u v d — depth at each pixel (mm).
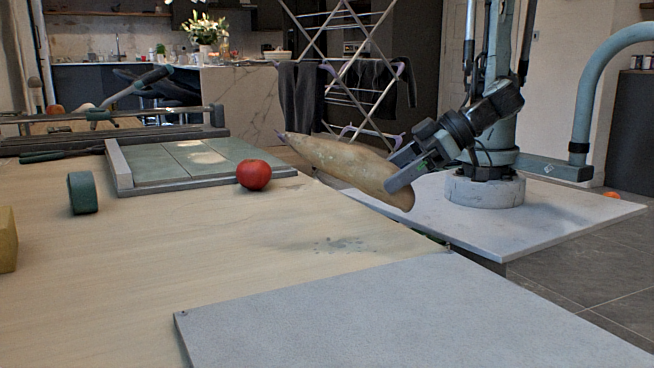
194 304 501
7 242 570
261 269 580
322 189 914
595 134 3724
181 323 443
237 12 8351
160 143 1271
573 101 3854
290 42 6888
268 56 4625
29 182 984
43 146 1248
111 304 503
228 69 4225
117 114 1358
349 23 5625
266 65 4414
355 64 3057
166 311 488
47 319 476
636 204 881
